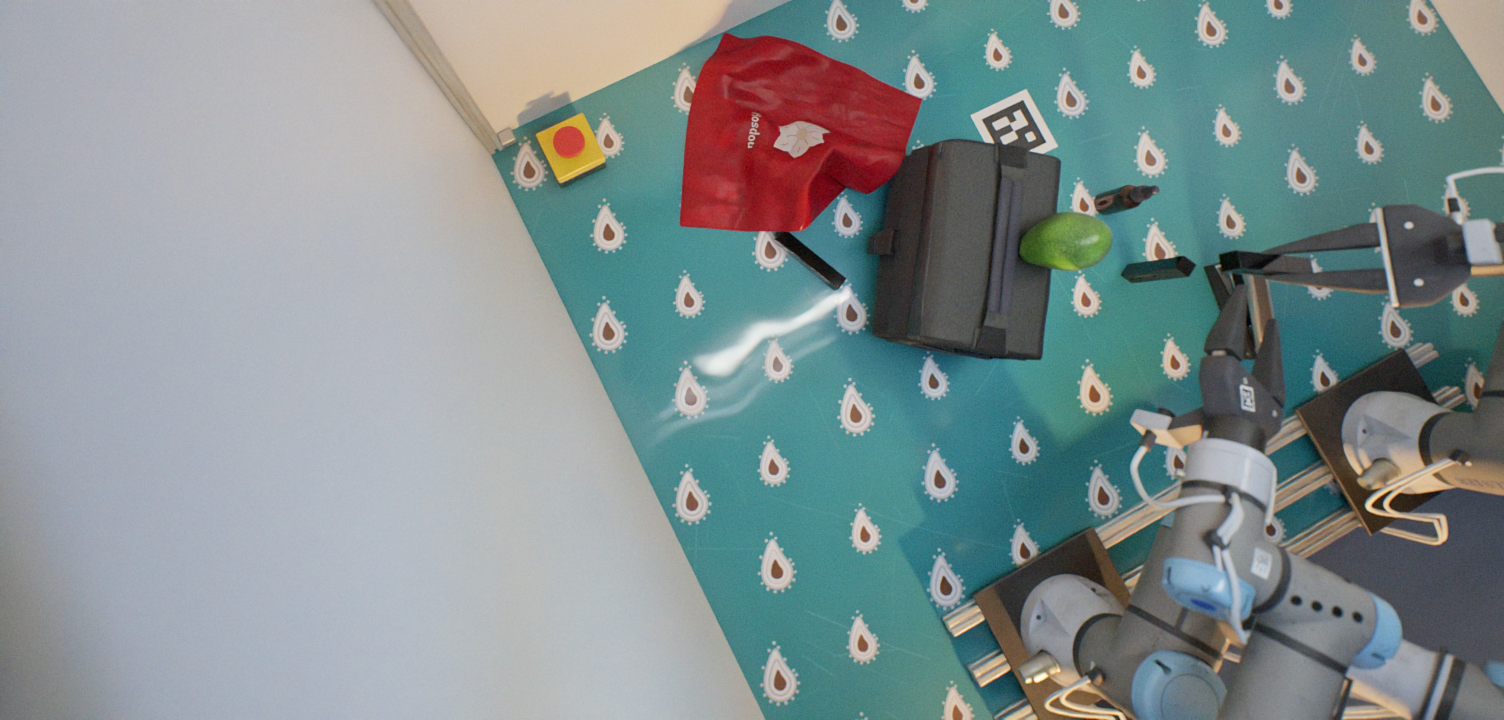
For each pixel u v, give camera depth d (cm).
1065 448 100.3
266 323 14.4
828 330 101.1
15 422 7.9
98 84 12.7
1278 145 107.8
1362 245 73.4
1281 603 61.0
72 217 10.3
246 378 12.8
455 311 31.7
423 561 16.2
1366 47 110.6
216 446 11.0
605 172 102.7
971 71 107.2
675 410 98.7
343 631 11.9
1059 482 99.6
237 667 9.3
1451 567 152.3
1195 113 107.9
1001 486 99.2
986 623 96.7
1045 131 106.5
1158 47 109.1
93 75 12.7
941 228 86.9
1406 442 92.8
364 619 12.7
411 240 30.0
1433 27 111.6
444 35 69.9
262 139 19.1
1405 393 98.5
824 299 101.6
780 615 95.7
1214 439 67.6
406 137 40.9
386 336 21.1
